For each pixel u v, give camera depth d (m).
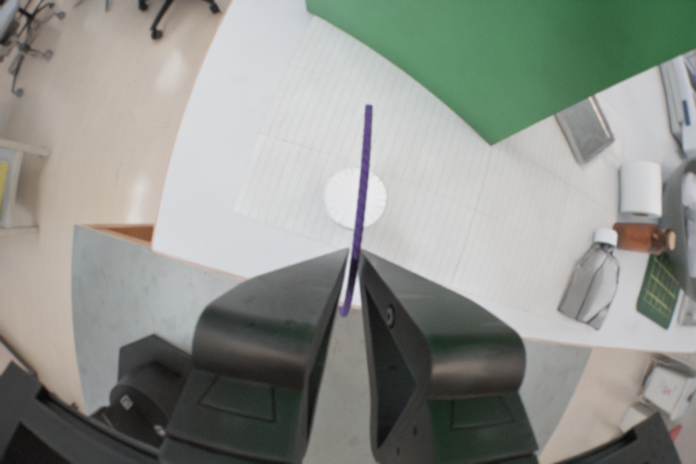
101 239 0.346
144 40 0.938
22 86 0.915
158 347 0.350
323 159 0.235
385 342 0.083
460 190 0.238
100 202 0.999
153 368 0.334
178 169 0.235
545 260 0.244
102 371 0.364
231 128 0.233
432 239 0.241
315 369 0.074
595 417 1.121
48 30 0.881
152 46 0.943
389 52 0.214
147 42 0.940
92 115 0.964
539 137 0.234
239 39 0.225
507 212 0.240
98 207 1.001
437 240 0.241
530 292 0.246
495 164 0.236
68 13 0.879
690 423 0.588
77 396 1.082
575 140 0.222
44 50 0.899
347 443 0.373
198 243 0.240
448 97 0.218
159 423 0.284
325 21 0.224
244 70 0.228
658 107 0.228
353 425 0.370
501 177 0.237
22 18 0.822
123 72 0.950
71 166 0.981
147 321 0.356
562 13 0.076
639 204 0.197
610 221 0.241
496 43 0.128
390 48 0.208
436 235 0.241
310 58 0.227
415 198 0.238
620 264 0.246
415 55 0.195
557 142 0.234
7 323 1.048
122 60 0.944
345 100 0.231
